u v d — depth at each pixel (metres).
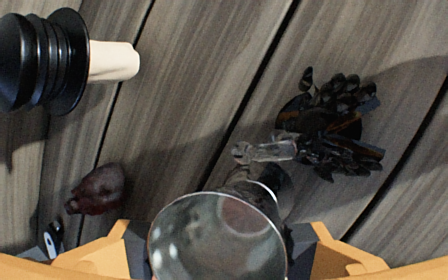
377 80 0.163
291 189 0.164
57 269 0.060
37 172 0.333
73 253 0.079
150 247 0.095
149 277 0.097
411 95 0.155
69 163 0.305
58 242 0.340
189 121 0.226
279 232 0.084
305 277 0.098
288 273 0.099
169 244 0.105
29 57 0.125
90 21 0.260
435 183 0.154
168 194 0.246
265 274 0.104
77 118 0.286
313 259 0.097
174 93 0.228
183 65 0.221
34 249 0.436
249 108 0.203
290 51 0.184
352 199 0.181
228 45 0.203
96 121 0.273
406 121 0.158
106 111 0.265
